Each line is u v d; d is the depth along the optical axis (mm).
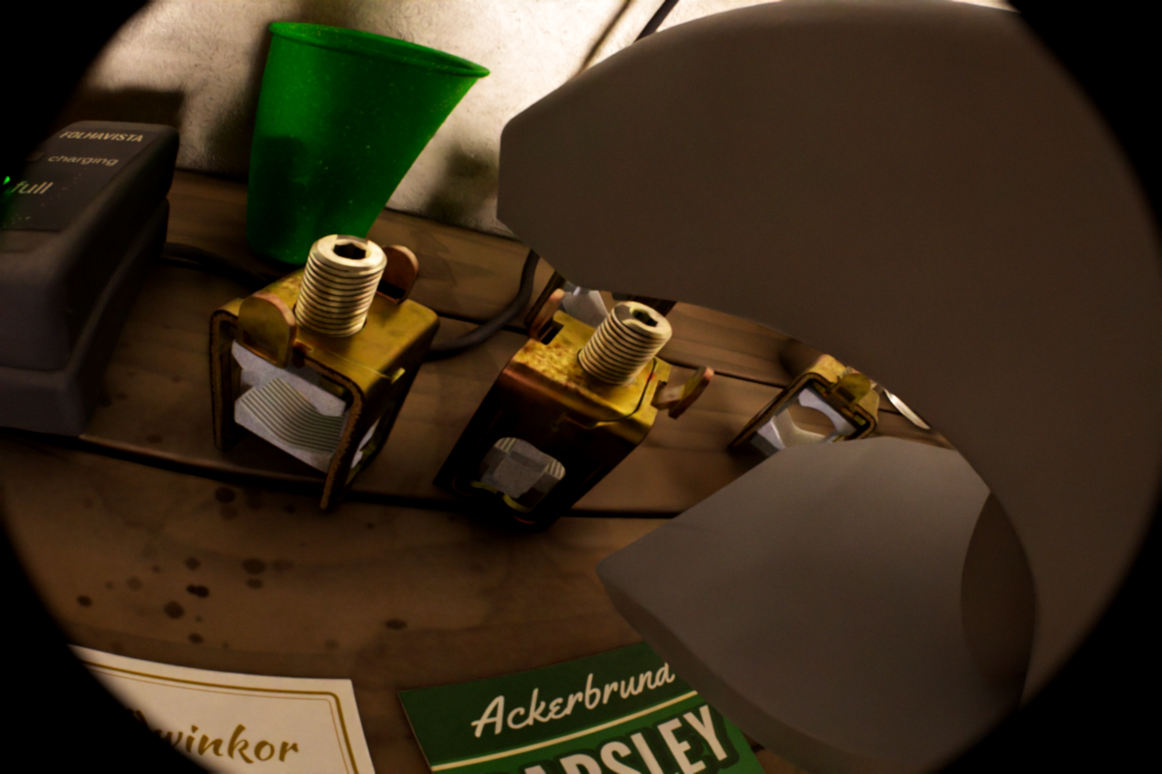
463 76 142
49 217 65
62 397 77
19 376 68
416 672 93
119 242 96
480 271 249
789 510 88
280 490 116
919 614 54
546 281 271
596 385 116
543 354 117
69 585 63
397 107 140
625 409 113
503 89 229
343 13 174
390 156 159
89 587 66
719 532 90
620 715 100
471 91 226
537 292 257
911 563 66
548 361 115
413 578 114
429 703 86
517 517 137
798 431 221
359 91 128
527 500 151
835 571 70
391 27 188
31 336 63
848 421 186
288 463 123
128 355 118
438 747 77
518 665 105
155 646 66
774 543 79
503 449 131
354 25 181
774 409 198
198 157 209
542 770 80
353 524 119
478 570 124
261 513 108
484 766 77
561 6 196
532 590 126
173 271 153
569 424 113
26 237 58
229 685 68
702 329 310
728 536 87
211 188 205
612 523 158
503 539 136
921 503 80
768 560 75
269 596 92
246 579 92
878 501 84
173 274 152
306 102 128
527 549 137
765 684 52
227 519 101
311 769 60
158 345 127
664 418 217
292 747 63
